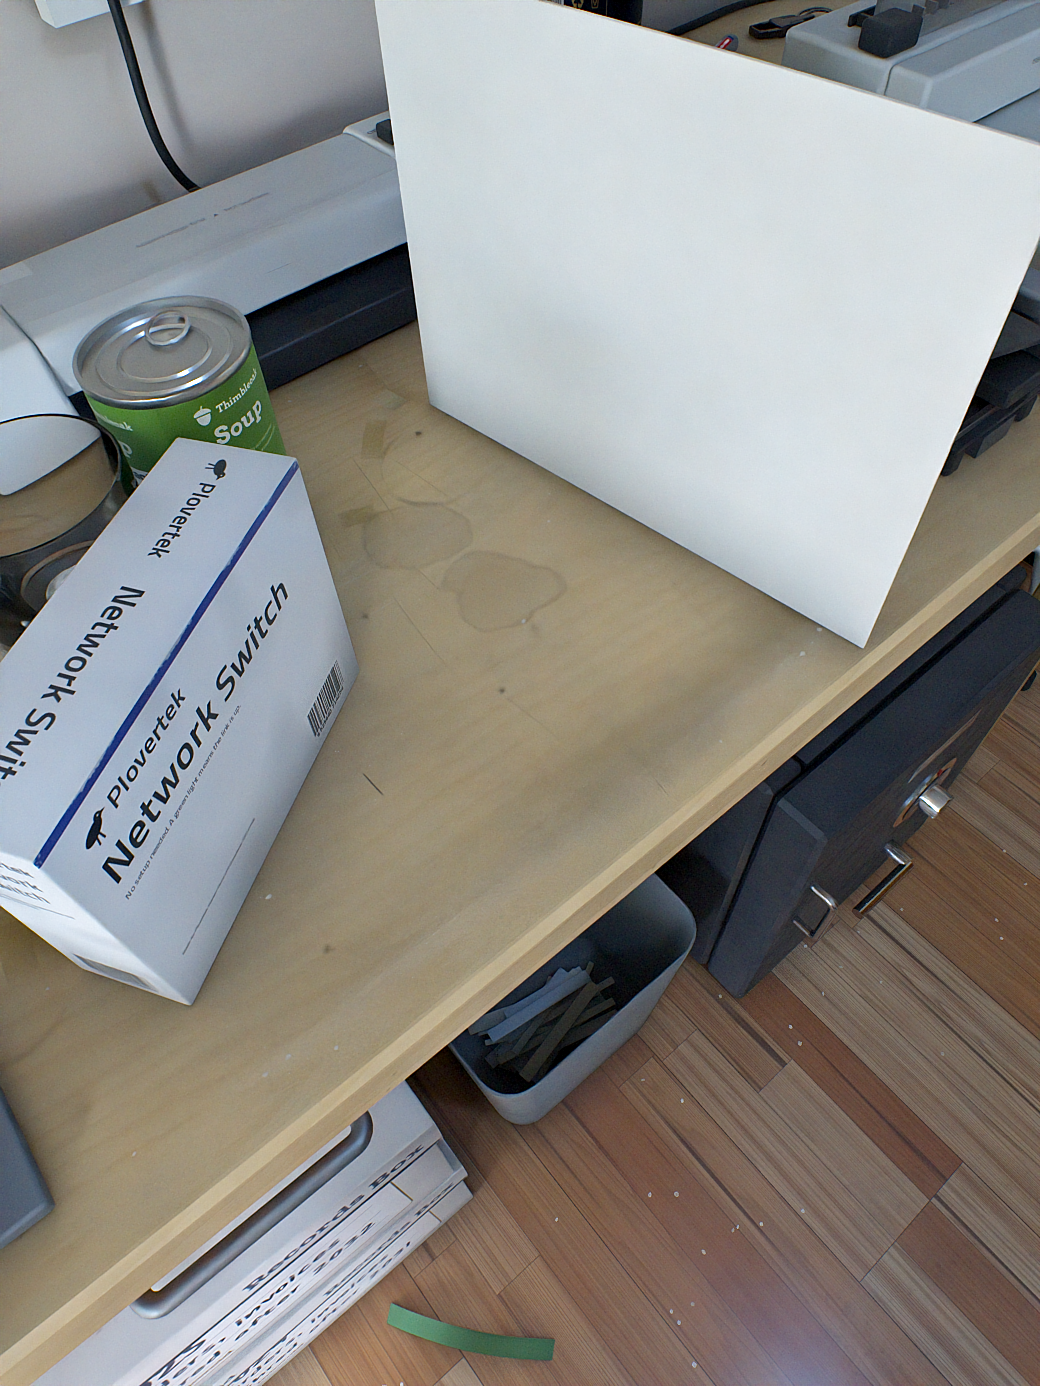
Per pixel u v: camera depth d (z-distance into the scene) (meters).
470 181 0.394
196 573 0.286
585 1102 1.145
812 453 0.364
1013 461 0.486
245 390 0.385
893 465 0.341
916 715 0.870
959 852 1.319
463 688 0.413
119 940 0.278
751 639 0.423
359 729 0.402
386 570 0.456
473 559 0.458
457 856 0.365
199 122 0.640
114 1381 0.574
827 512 0.378
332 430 0.520
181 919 0.311
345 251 0.533
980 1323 0.993
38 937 0.352
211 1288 0.603
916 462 0.333
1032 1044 1.162
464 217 0.410
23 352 0.459
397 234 0.547
